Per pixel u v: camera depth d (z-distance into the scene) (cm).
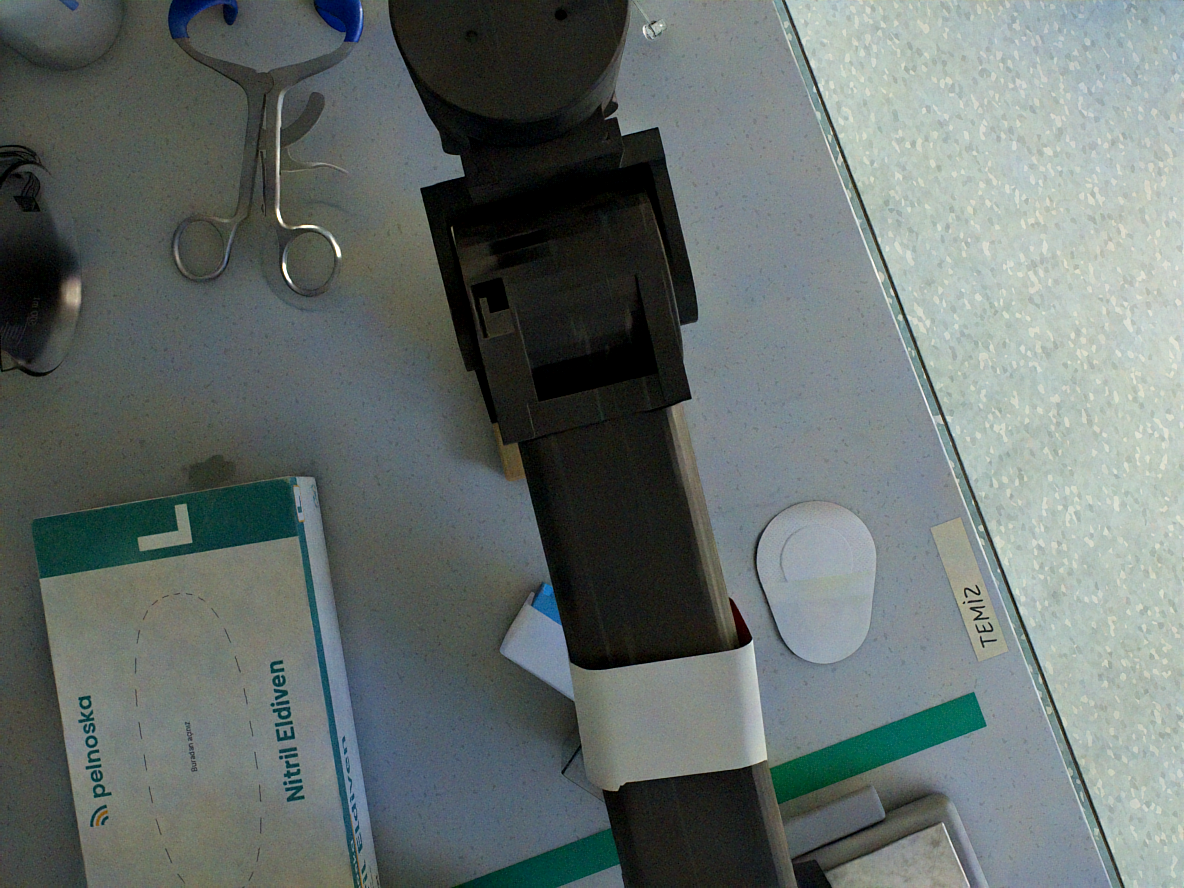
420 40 35.8
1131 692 159.6
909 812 68.4
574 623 42.9
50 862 70.4
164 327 70.7
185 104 70.9
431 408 70.6
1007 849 70.0
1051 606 159.8
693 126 70.7
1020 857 70.0
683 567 42.7
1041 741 70.1
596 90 36.4
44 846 70.4
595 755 43.2
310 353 70.7
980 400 160.2
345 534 70.5
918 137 160.7
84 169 70.9
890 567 70.3
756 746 43.0
